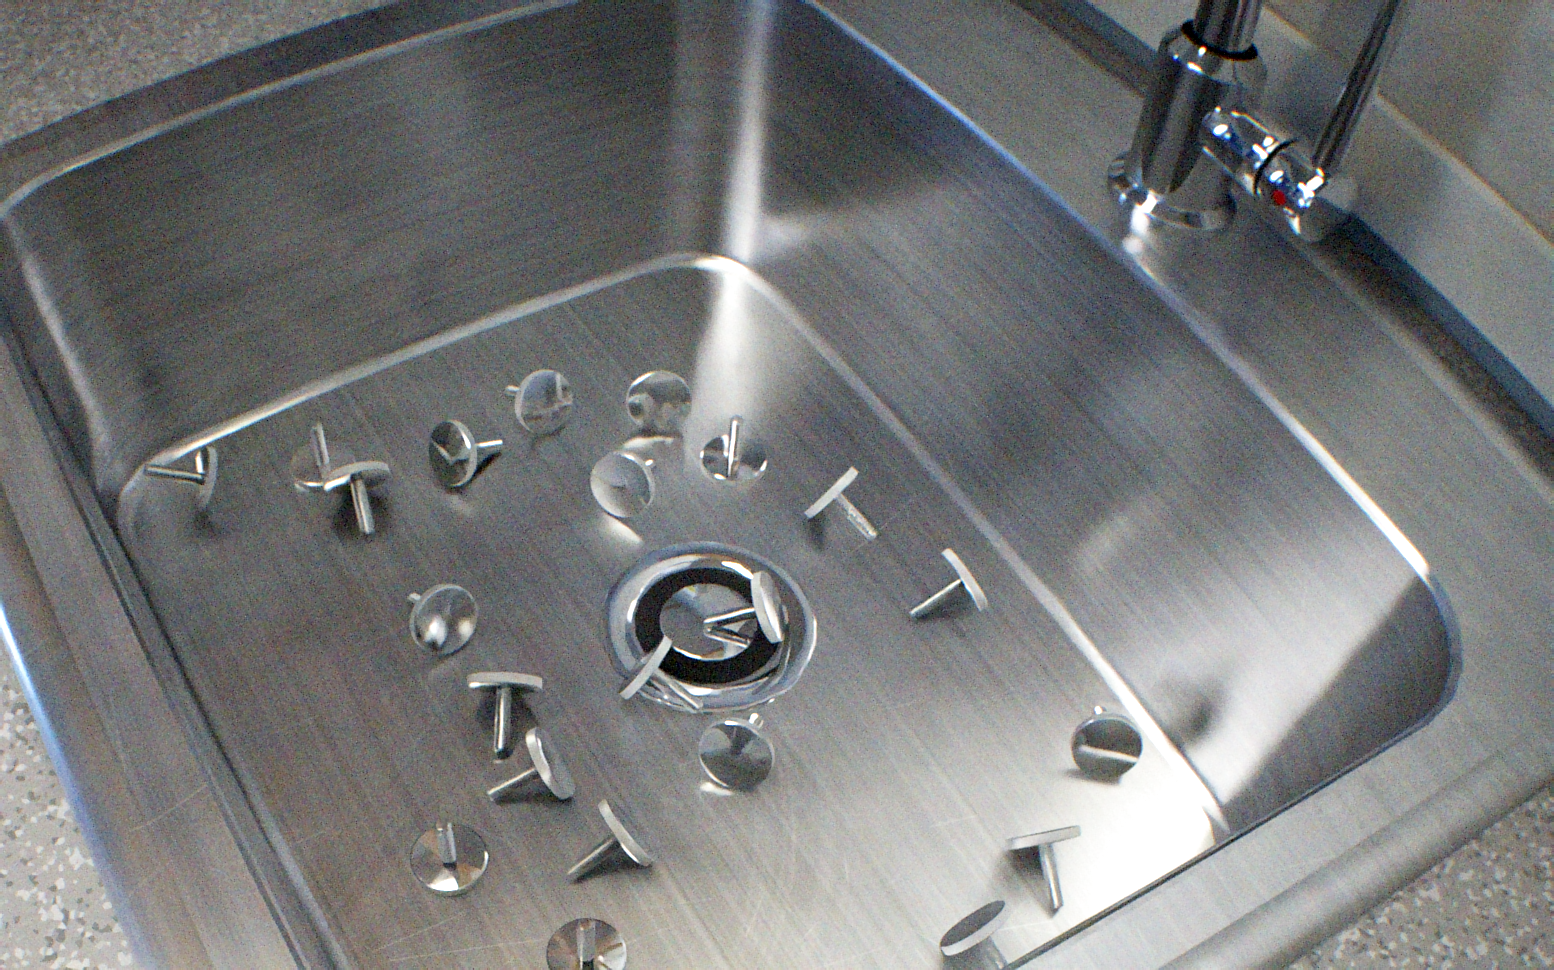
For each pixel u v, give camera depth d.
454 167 0.618
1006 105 0.534
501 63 0.580
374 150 0.590
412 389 0.687
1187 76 0.442
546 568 0.642
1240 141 0.445
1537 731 0.412
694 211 0.700
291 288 0.632
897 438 0.676
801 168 0.642
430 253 0.655
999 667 0.623
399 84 0.566
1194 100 0.449
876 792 0.598
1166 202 0.496
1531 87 0.384
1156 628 0.583
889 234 0.611
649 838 0.589
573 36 0.584
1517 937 0.387
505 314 0.706
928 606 0.627
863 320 0.663
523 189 0.648
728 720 0.580
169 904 0.385
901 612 0.634
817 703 0.615
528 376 0.654
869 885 0.582
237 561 0.645
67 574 0.431
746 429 0.676
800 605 0.633
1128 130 0.531
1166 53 0.444
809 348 0.700
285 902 0.445
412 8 0.559
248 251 0.603
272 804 0.595
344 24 0.554
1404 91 0.441
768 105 0.632
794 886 0.581
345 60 0.545
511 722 0.611
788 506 0.657
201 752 0.408
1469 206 0.437
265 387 0.673
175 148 0.540
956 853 0.587
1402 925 0.388
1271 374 0.472
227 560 0.646
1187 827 0.593
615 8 0.579
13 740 0.410
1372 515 0.449
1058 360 0.557
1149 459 0.539
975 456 0.639
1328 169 0.427
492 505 0.657
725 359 0.696
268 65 0.544
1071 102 0.538
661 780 0.600
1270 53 0.479
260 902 0.387
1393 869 0.391
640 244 0.711
